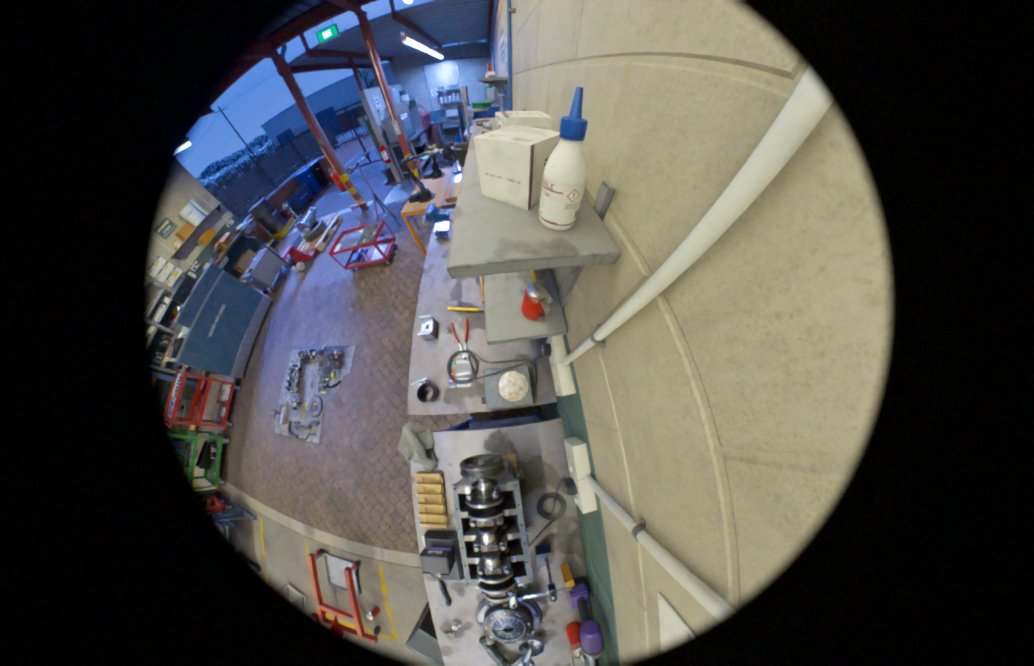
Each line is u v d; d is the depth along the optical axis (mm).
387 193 3394
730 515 68
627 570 173
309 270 2305
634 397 238
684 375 150
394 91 2421
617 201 230
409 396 730
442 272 1076
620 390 278
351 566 609
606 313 311
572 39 184
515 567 308
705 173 100
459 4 930
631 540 189
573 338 505
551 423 693
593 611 253
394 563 721
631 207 205
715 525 76
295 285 2147
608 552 259
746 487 65
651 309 199
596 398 375
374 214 2979
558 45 232
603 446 336
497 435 669
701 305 130
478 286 1025
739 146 67
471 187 309
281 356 1555
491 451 636
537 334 505
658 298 187
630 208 207
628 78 131
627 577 166
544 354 622
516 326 516
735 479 76
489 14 1176
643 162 163
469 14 1219
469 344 861
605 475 319
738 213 76
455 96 3545
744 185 64
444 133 4401
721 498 82
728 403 99
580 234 242
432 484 535
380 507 972
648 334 207
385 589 558
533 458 624
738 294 95
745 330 90
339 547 683
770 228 65
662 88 101
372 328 1824
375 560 699
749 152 62
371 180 3927
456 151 1697
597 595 257
